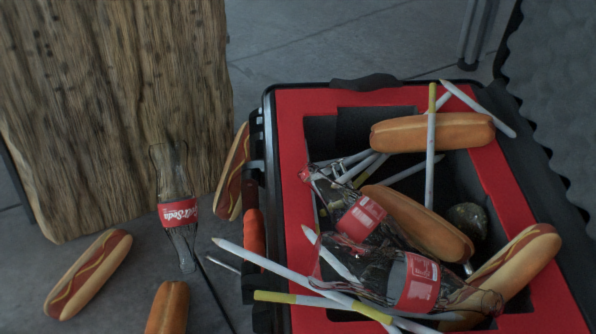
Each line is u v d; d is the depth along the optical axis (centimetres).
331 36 123.5
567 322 52.1
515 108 72.0
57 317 71.0
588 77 60.1
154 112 75.2
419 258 50.8
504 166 66.9
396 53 119.0
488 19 107.7
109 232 80.0
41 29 61.5
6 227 83.9
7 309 74.1
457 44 121.9
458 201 71.4
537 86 67.8
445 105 75.2
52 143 70.6
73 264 75.9
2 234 83.0
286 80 111.5
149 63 70.0
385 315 50.1
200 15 69.7
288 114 73.4
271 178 65.7
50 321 72.9
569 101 60.9
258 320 54.3
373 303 52.1
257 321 54.4
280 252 57.6
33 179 72.7
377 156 72.3
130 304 74.8
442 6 133.8
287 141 69.6
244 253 56.7
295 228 59.7
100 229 83.1
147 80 71.9
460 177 72.1
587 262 55.7
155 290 76.4
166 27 68.3
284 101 75.3
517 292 57.7
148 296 75.8
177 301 71.6
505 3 135.3
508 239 59.4
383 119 77.1
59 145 71.2
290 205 62.0
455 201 71.4
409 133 69.3
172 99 75.4
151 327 69.0
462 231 65.0
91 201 79.3
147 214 86.1
